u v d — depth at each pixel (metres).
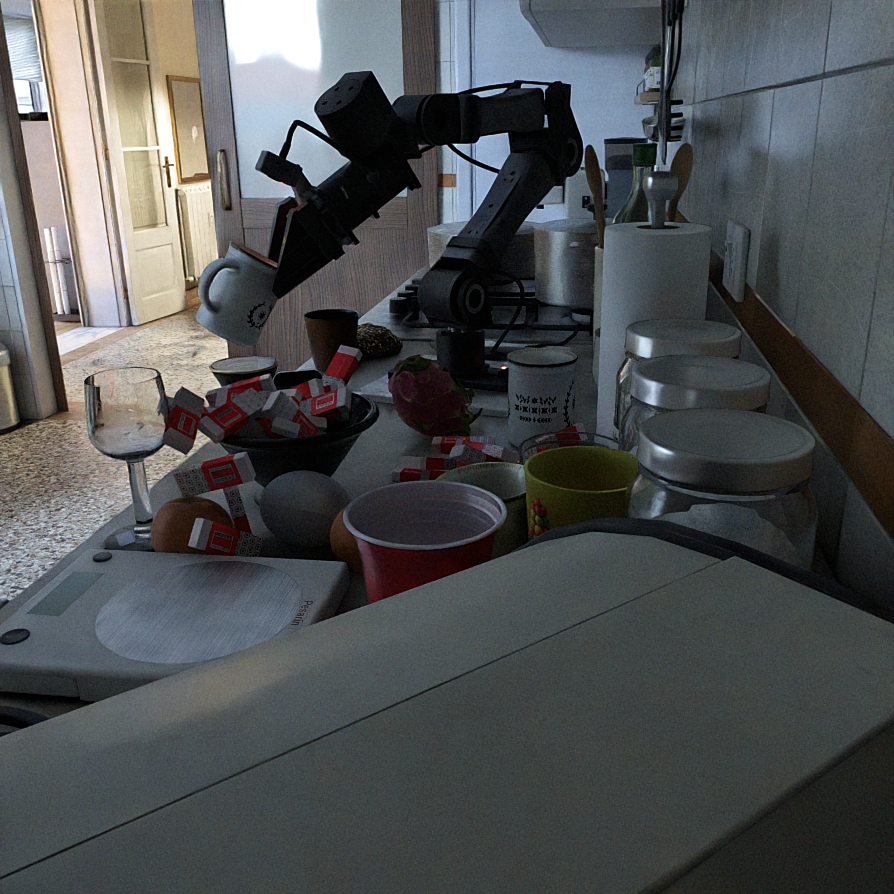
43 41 5.404
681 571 0.313
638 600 0.287
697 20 1.584
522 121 1.130
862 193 0.563
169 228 6.236
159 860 0.188
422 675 0.257
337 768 0.214
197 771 0.220
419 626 0.287
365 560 0.501
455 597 0.313
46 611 0.598
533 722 0.230
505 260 1.708
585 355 1.347
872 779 0.232
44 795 0.215
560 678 0.248
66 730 0.252
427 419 0.953
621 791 0.205
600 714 0.232
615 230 0.825
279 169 0.952
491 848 0.190
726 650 0.259
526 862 0.186
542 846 0.190
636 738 0.223
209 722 0.241
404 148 1.018
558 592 0.304
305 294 3.641
